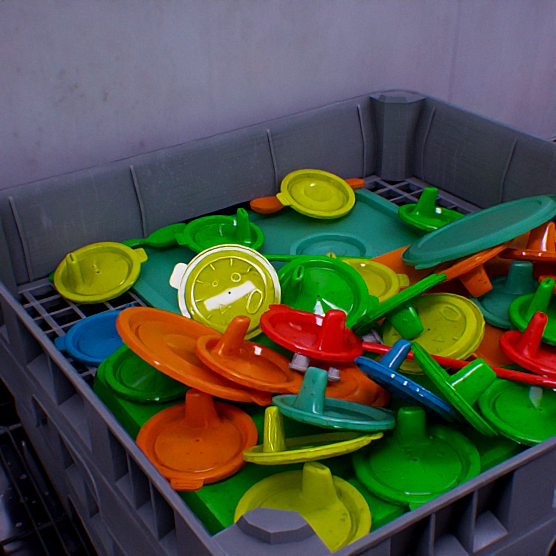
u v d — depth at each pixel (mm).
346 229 894
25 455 854
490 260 768
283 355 660
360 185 958
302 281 675
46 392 627
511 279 707
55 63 800
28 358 653
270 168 923
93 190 832
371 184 992
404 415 551
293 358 614
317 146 948
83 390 544
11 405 913
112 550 667
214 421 585
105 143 858
